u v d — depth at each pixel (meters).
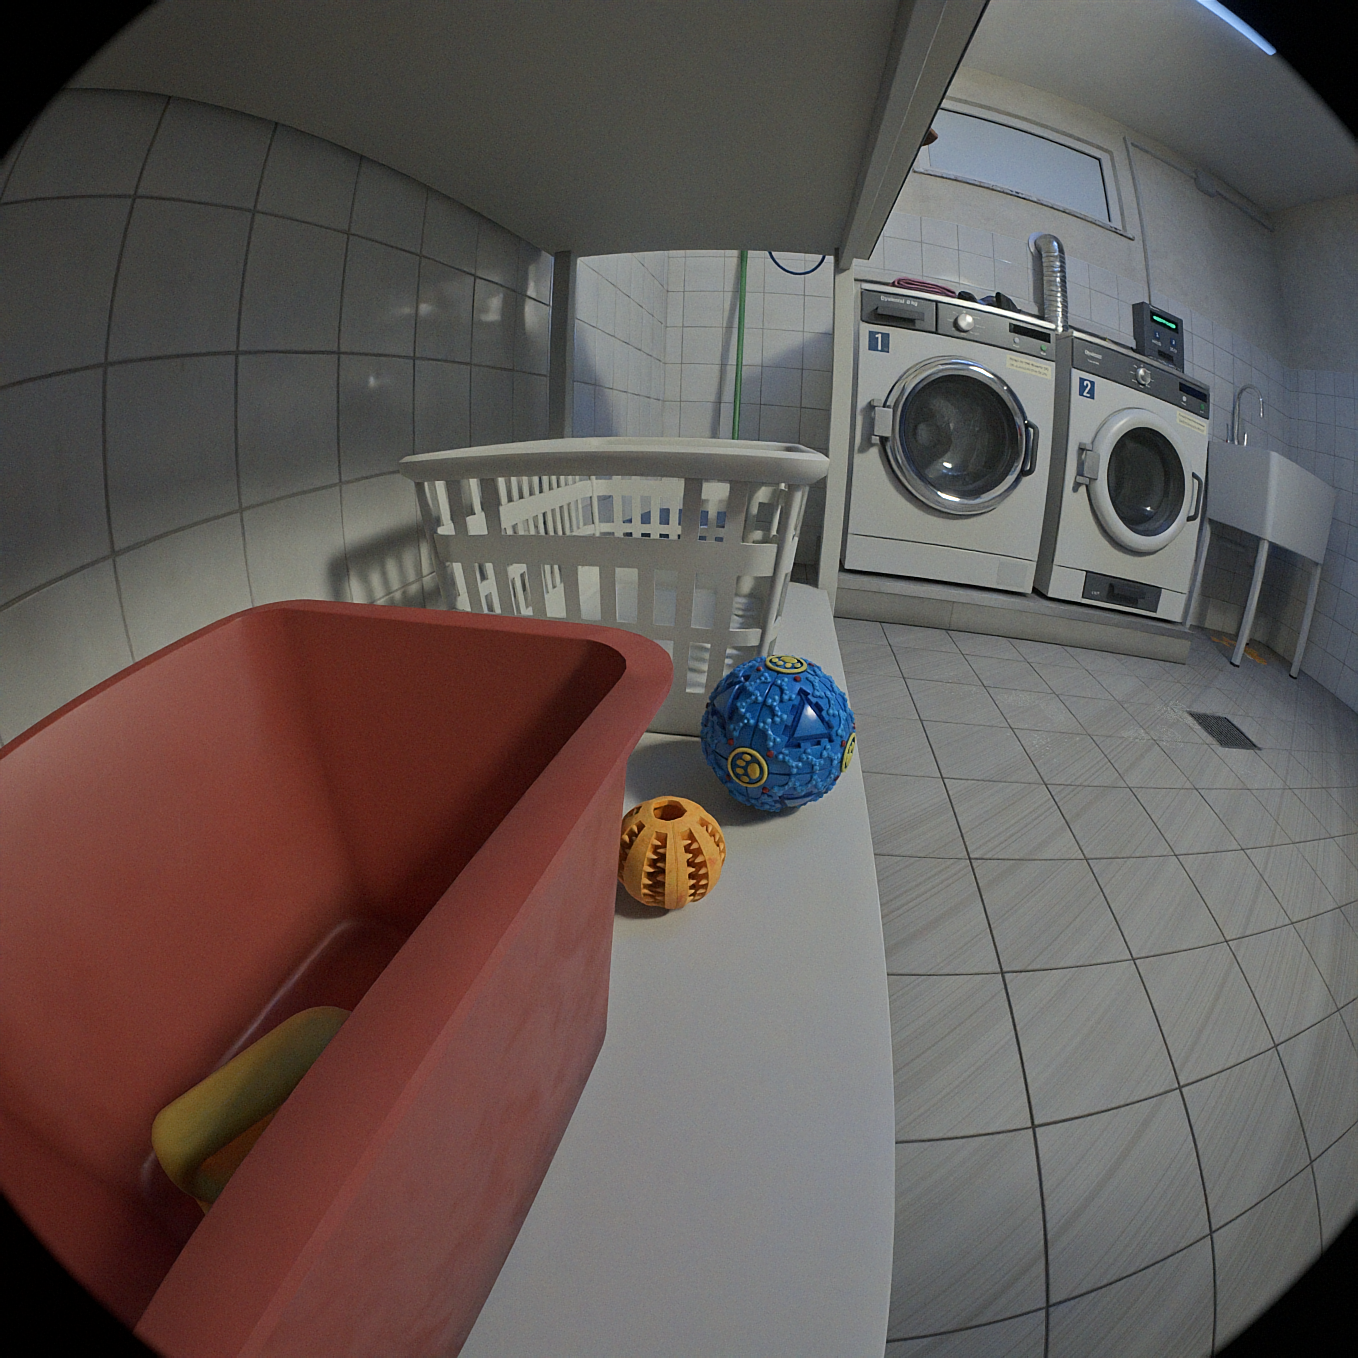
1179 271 1.292
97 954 0.119
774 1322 0.107
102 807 0.140
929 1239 0.246
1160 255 1.294
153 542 0.300
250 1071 0.122
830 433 0.920
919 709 1.096
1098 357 1.162
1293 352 1.157
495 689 0.218
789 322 1.847
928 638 1.488
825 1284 0.123
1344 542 1.114
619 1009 0.270
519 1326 0.098
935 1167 0.311
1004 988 0.487
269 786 0.247
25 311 0.092
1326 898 0.423
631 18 0.202
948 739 0.986
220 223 0.242
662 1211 0.163
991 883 0.641
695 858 0.321
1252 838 0.620
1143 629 1.415
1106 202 1.301
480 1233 0.104
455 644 0.216
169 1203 0.078
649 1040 0.252
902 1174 0.312
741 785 0.399
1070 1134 0.302
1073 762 0.902
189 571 0.346
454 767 0.237
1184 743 0.948
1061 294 1.444
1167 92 0.559
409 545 0.692
